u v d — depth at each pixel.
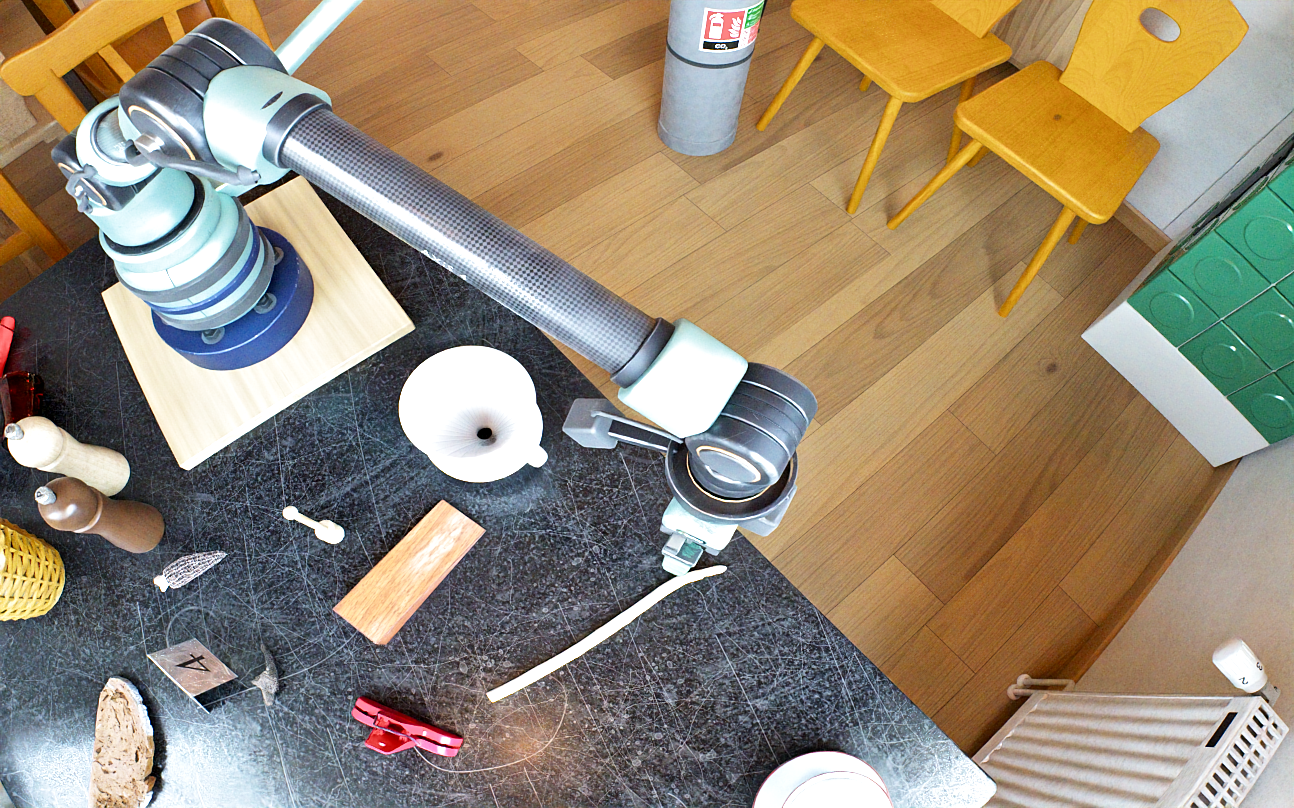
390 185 0.265
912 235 1.761
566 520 0.665
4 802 0.557
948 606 1.389
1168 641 1.121
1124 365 1.616
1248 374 1.321
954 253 1.749
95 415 0.666
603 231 1.694
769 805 0.564
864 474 1.493
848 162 1.846
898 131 1.915
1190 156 1.552
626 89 1.902
